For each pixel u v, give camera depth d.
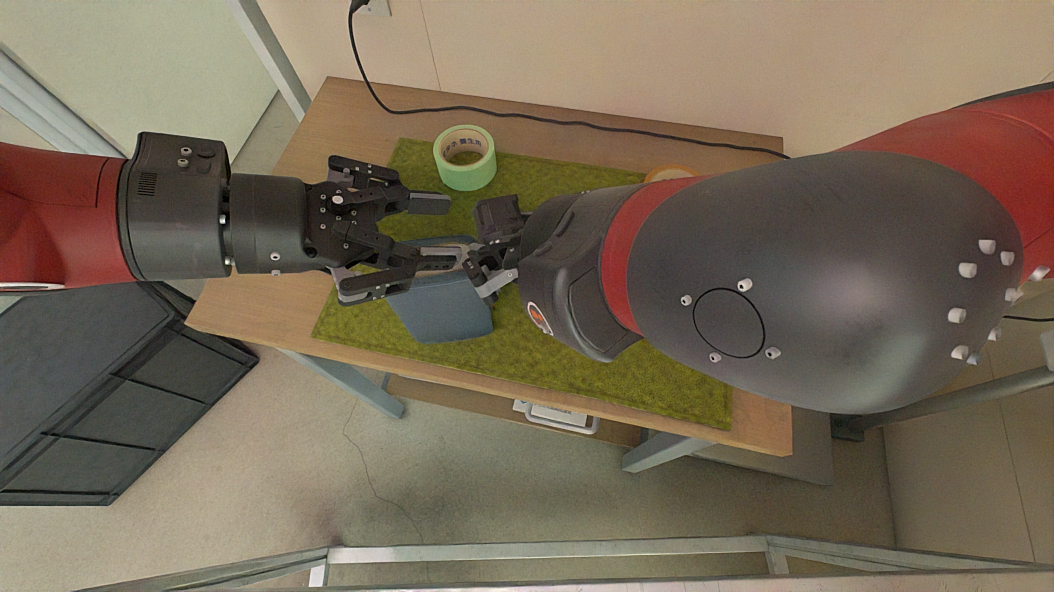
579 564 1.298
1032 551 0.941
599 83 0.783
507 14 0.708
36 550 1.357
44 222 0.254
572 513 1.355
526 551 1.195
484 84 0.838
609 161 0.783
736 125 0.798
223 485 1.420
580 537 1.327
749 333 0.149
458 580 1.290
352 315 0.666
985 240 0.125
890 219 0.126
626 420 0.604
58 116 1.369
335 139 0.825
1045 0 0.545
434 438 1.462
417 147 0.804
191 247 0.296
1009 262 0.131
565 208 0.277
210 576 0.777
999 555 1.005
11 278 0.240
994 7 0.562
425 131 0.826
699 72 0.725
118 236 0.277
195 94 1.753
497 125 0.827
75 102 1.367
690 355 0.182
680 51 0.700
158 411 1.361
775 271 0.139
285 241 0.322
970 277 0.120
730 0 0.621
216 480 1.427
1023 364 1.030
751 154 0.780
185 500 1.404
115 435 1.284
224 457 1.456
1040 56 0.599
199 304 0.687
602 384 0.611
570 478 1.397
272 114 2.118
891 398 0.136
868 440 1.419
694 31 0.669
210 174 0.308
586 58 0.746
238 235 0.308
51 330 1.204
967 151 0.157
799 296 0.135
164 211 0.285
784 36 0.647
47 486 1.200
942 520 1.161
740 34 0.658
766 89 0.726
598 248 0.222
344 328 0.658
